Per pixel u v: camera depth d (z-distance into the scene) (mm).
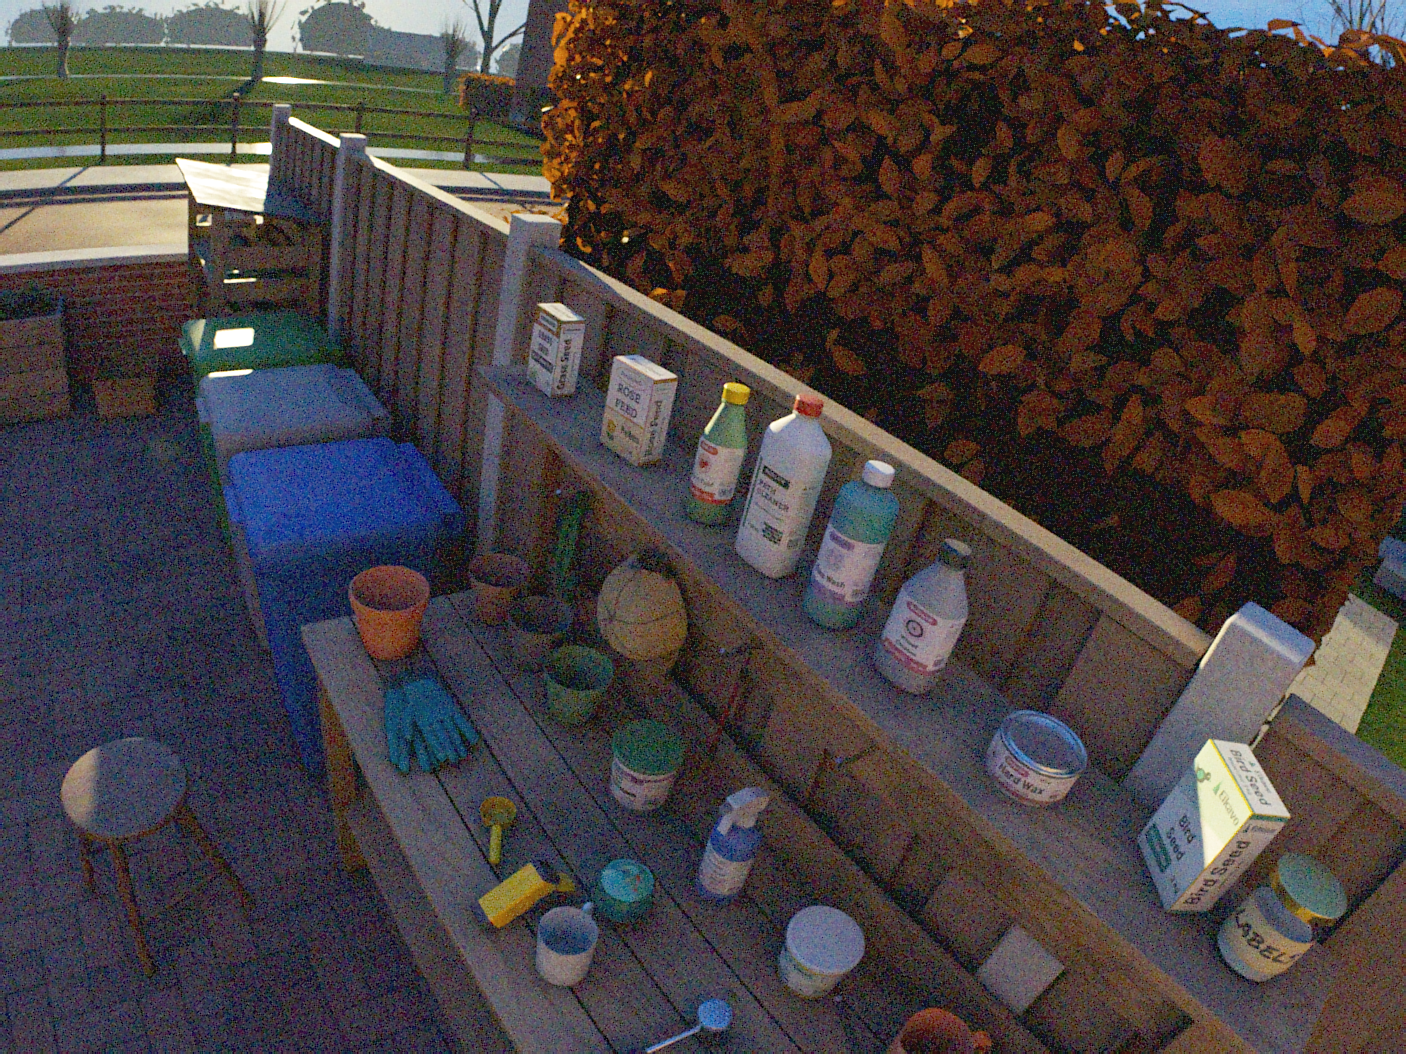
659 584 1377
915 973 1107
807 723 1209
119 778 1470
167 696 2229
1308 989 610
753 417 1290
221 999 1510
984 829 762
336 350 2715
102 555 2697
